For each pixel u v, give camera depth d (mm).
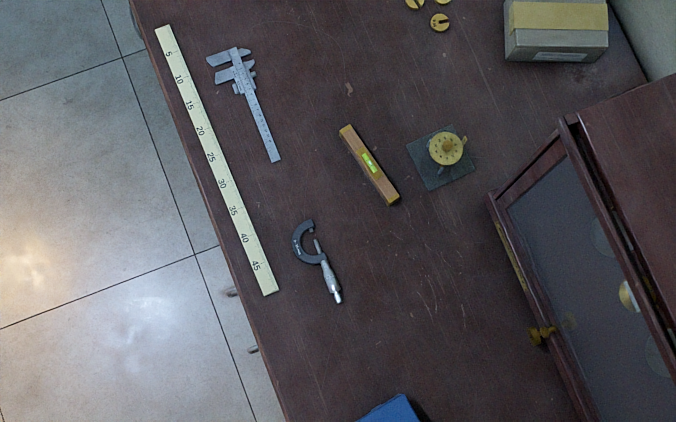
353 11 1505
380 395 1371
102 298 2262
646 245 976
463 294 1409
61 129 2353
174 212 2316
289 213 1427
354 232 1424
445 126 1467
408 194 1440
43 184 2320
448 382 1379
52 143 2344
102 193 2320
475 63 1492
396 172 1447
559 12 1441
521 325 1401
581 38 1434
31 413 2196
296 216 1426
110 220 2305
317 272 1408
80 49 2402
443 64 1490
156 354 2237
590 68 1497
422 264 1417
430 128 1465
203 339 2249
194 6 1497
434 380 1378
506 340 1395
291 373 1373
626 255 973
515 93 1483
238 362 2240
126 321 2252
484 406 1373
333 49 1489
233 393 2223
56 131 2351
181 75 1464
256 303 1394
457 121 1469
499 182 1450
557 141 1054
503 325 1400
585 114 1006
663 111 1010
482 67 1491
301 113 1463
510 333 1398
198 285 2277
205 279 2281
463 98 1478
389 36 1497
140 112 2370
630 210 984
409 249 1421
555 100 1483
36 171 2326
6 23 2411
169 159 2345
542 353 1393
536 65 1495
